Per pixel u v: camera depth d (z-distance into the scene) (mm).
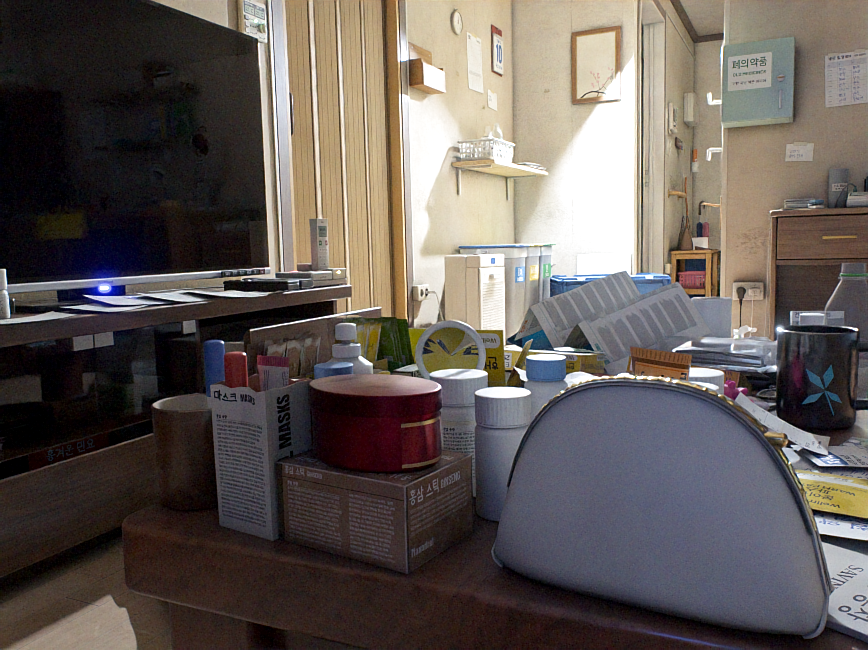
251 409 543
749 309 3196
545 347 1380
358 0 3208
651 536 410
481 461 570
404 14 3433
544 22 4619
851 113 2957
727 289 3226
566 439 448
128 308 1364
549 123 4673
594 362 1032
